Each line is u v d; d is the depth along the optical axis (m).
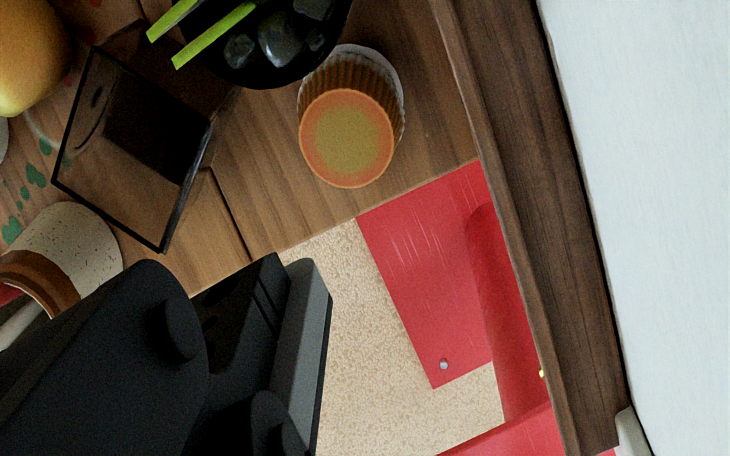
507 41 0.307
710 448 0.209
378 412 1.609
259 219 0.444
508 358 0.974
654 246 0.219
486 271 1.194
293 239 0.448
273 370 0.085
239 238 0.451
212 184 0.436
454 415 1.608
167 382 0.052
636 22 0.161
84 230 0.419
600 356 0.371
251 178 0.433
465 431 1.626
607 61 0.206
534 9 0.315
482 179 1.368
